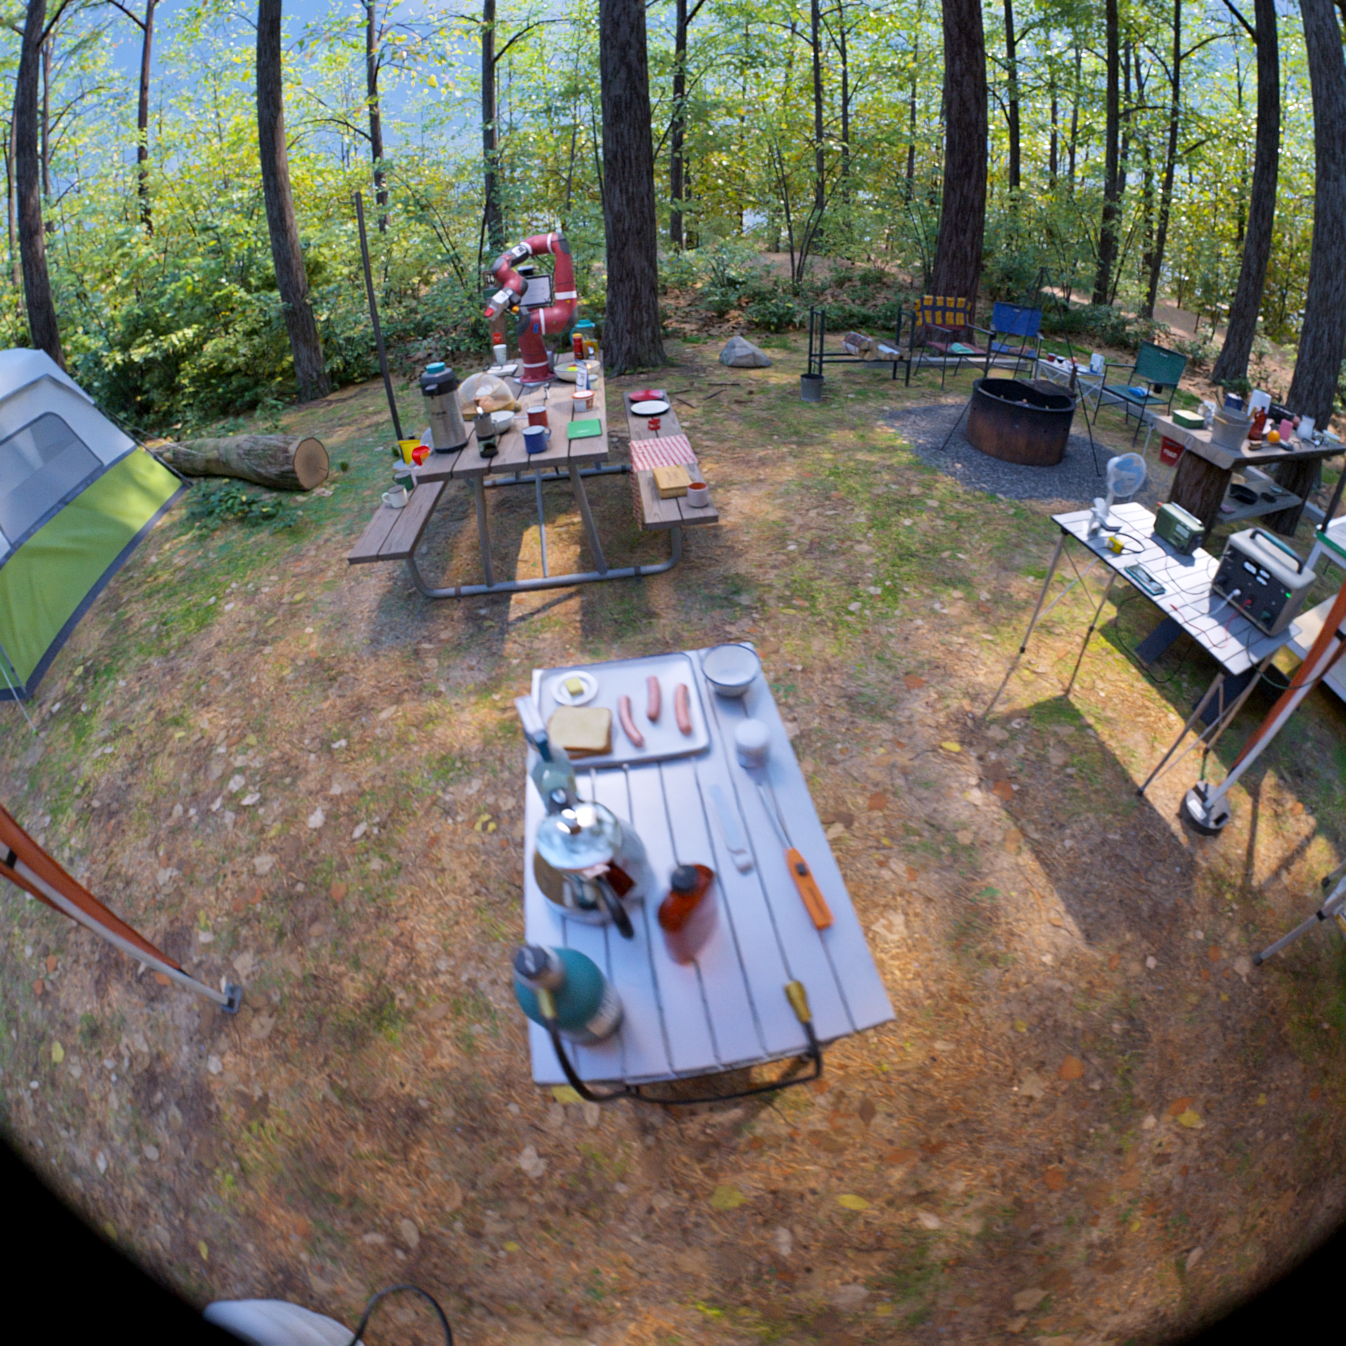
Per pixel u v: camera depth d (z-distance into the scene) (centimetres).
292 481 338.3
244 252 586.9
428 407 189.8
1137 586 138.5
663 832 75.1
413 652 207.9
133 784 124.0
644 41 420.4
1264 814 115.4
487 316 212.8
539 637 218.9
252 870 112.9
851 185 991.8
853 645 213.2
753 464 365.0
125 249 570.9
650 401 337.3
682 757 87.5
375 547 198.0
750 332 766.7
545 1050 45.5
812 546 276.7
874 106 2613.5
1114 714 168.9
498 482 342.3
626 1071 44.1
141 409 576.5
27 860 34.5
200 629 208.9
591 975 43.9
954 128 541.8
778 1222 51.2
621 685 101.6
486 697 189.1
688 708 96.7
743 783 82.9
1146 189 789.6
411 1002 92.1
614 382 551.7
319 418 515.7
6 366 166.2
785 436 409.4
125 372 532.4
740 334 760.9
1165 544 158.0
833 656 208.0
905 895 123.4
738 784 82.7
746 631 221.9
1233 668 104.2
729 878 68.4
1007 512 304.7
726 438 406.8
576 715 91.6
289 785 143.8
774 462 368.0
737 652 104.6
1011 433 360.5
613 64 423.9
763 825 76.0
